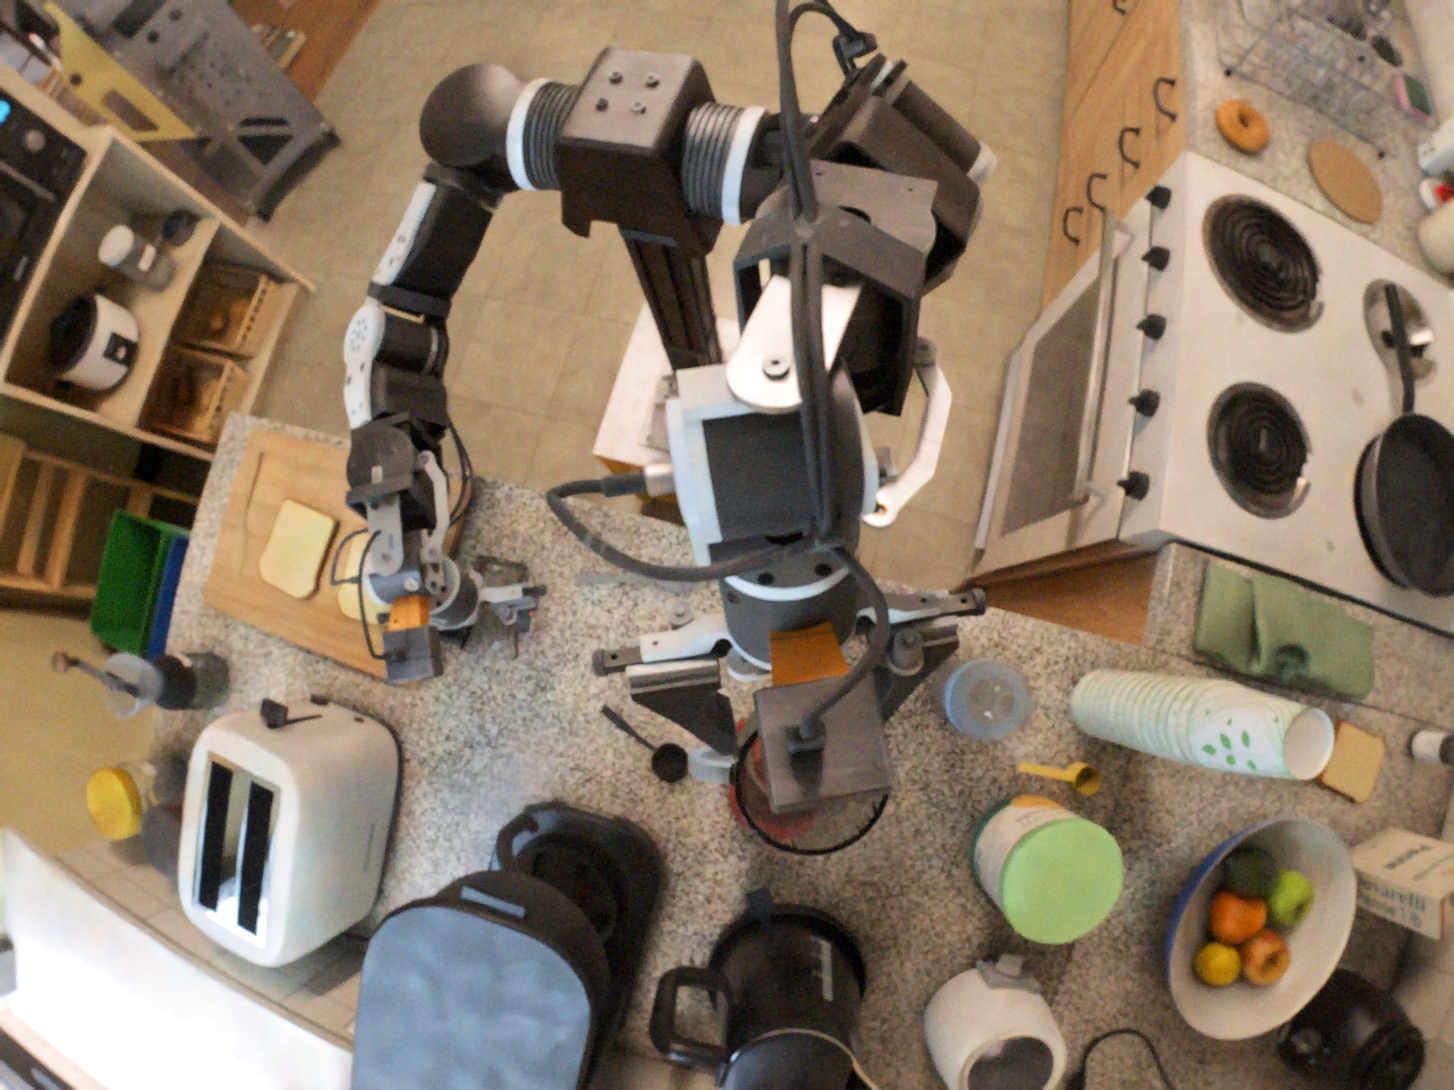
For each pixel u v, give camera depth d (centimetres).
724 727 33.7
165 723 71.1
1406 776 69.8
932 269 27.7
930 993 67.8
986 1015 58.2
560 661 72.2
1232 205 78.8
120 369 118.8
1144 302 87.8
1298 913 60.7
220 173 167.2
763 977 56.5
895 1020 67.5
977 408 169.0
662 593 73.0
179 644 72.3
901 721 71.4
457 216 50.8
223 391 162.2
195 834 51.3
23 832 54.0
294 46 184.6
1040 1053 58.7
